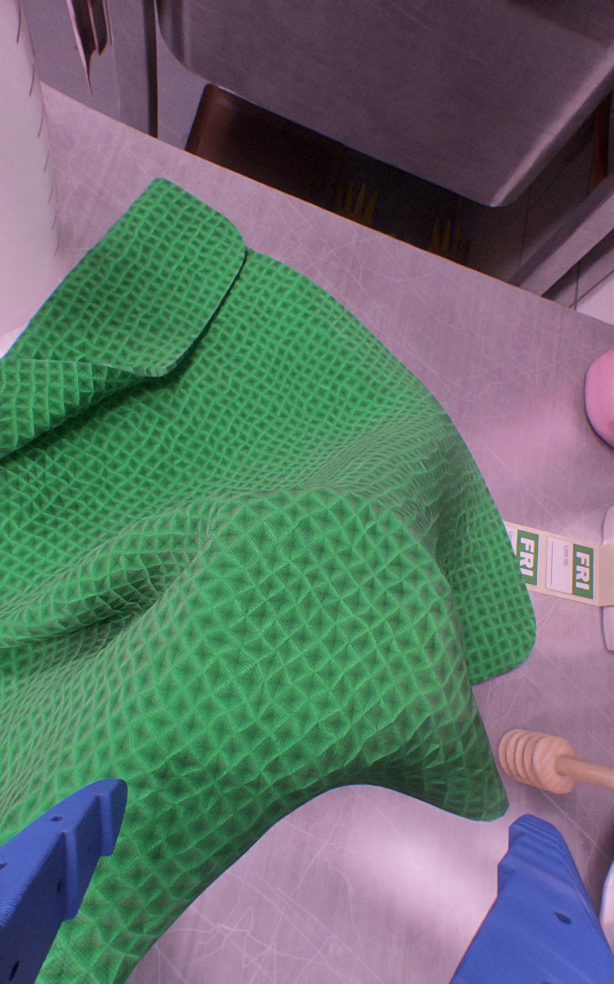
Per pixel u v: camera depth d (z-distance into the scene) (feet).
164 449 0.767
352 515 0.468
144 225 0.831
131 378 0.730
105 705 0.446
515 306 1.010
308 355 0.845
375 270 0.951
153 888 0.409
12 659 0.655
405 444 0.673
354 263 0.943
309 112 2.153
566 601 0.881
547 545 0.894
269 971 0.655
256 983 0.649
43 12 4.445
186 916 0.646
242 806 0.413
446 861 0.735
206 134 3.758
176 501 0.731
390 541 0.472
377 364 0.865
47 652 0.652
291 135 3.941
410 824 0.735
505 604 0.841
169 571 0.526
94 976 0.410
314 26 1.902
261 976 0.652
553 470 0.940
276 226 0.922
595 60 1.847
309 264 0.920
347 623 0.442
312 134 3.953
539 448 0.944
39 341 0.741
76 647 0.637
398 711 0.437
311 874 0.689
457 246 4.047
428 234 4.054
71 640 0.652
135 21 1.928
